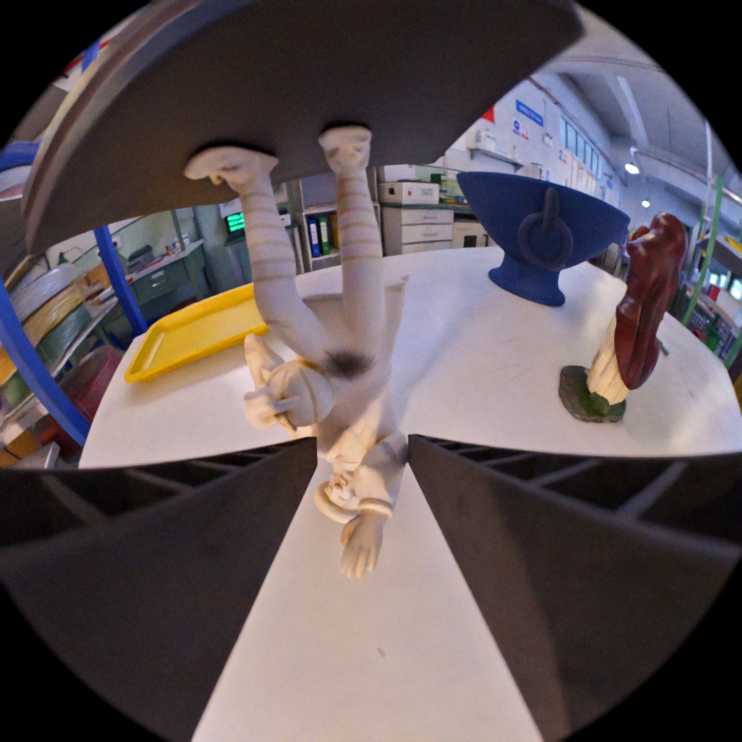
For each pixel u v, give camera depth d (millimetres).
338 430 90
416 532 96
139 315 485
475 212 258
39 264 544
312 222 1514
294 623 62
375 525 61
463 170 1906
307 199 1609
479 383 167
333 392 80
